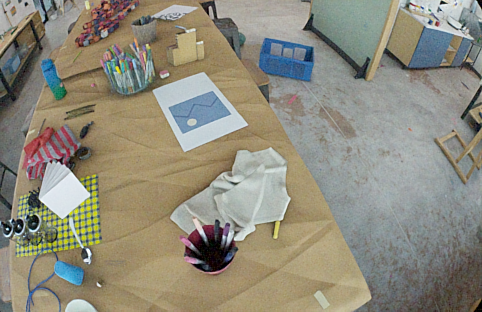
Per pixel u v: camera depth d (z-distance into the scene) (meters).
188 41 1.198
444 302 1.192
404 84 2.843
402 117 2.419
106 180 0.848
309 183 0.866
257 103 1.101
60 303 0.551
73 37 1.661
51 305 0.538
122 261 0.675
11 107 2.502
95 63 1.318
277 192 0.831
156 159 0.911
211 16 3.774
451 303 1.168
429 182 1.896
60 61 1.415
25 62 2.918
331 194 1.843
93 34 1.641
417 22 2.462
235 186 0.824
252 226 0.753
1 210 1.580
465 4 2.726
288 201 0.805
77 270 0.605
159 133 0.988
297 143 2.139
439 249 1.488
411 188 1.863
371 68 2.618
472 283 1.218
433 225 1.629
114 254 0.686
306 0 4.505
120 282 0.633
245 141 0.970
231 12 3.896
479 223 1.570
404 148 2.141
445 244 1.505
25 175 0.837
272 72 2.719
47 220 0.725
